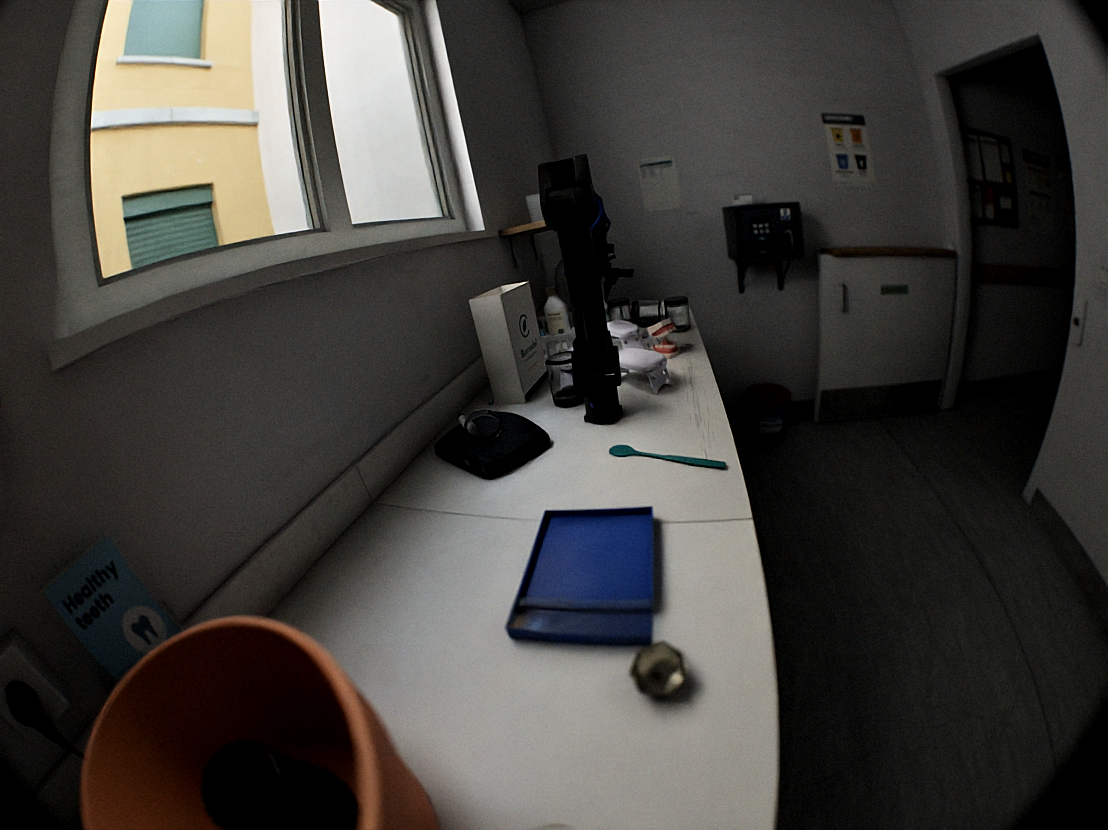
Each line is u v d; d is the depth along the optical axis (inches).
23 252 4.08
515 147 52.18
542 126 67.92
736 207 59.40
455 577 15.18
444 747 7.81
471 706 9.25
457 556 16.45
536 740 7.88
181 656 5.66
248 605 12.41
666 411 25.25
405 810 3.55
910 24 28.72
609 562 14.03
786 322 73.29
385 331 25.30
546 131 70.43
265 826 2.48
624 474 19.89
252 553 13.91
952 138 36.00
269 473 15.79
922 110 40.19
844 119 50.55
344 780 6.12
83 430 7.10
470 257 37.55
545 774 6.75
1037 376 43.90
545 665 10.48
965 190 39.24
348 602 14.18
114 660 4.80
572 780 6.46
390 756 4.52
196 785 3.31
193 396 12.26
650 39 57.58
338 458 20.39
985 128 31.75
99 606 5.31
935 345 54.88
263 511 15.05
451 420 31.36
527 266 53.07
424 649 11.65
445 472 23.87
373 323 24.18
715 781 5.35
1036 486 23.48
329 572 16.16
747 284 73.34
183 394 11.78
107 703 2.77
